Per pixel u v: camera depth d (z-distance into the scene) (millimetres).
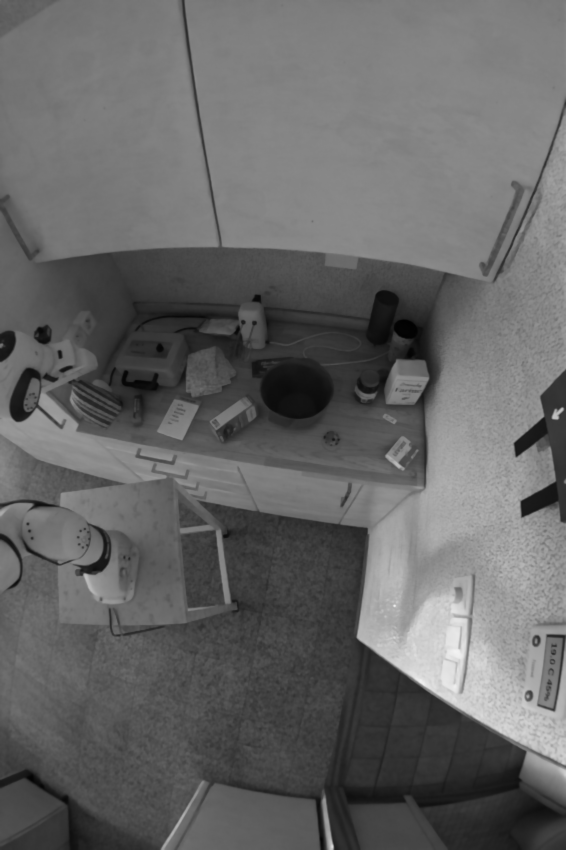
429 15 181
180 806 939
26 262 670
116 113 367
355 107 351
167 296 1225
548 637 260
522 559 394
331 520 1594
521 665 309
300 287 1102
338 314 1184
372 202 500
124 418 1054
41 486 1864
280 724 1239
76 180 488
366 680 1344
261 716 1262
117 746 1110
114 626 1471
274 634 1479
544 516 366
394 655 832
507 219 421
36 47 193
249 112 379
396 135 379
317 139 412
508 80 233
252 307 1037
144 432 1026
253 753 1152
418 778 1014
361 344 1180
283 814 825
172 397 1088
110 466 1485
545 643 261
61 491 1850
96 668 1341
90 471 1714
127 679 1328
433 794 939
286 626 1499
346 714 1255
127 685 1310
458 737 1118
